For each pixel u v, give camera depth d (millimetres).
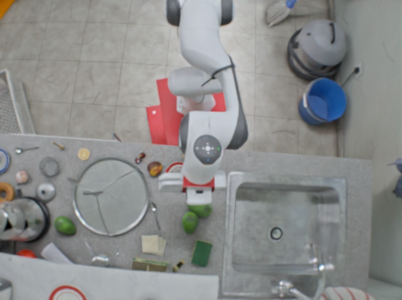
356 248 1335
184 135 820
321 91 2315
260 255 1473
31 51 2340
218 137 832
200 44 833
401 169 1325
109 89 2325
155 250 1269
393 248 1569
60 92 2299
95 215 1290
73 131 2258
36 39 2359
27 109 2250
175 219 1312
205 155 757
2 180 1290
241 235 1484
